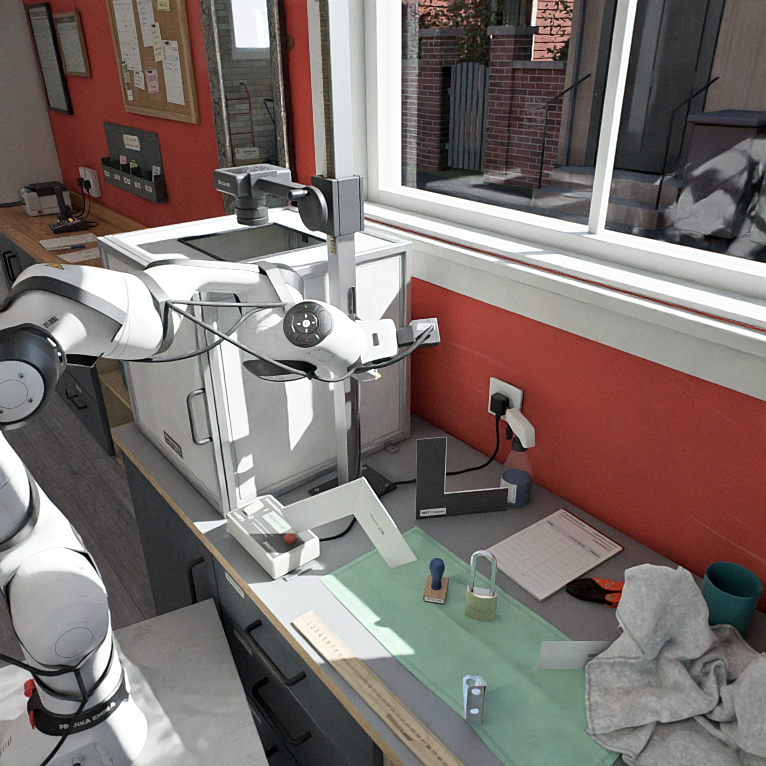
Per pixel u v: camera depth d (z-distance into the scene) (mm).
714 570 1037
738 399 999
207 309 1101
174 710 1107
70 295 759
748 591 1023
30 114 3287
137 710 1068
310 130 1646
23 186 3374
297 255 1284
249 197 1303
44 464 2892
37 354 714
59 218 2932
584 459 1267
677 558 1169
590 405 1218
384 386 1445
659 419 1114
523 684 942
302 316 939
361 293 1312
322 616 1063
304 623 1044
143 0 2117
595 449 1240
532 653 993
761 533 1034
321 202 1039
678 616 907
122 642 1234
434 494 1256
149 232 1444
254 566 1166
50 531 893
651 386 1108
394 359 1003
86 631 821
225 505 1268
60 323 764
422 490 1248
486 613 1040
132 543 2426
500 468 1428
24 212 3237
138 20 2190
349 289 1159
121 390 2448
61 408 3339
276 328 959
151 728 1078
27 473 820
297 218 1559
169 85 2150
